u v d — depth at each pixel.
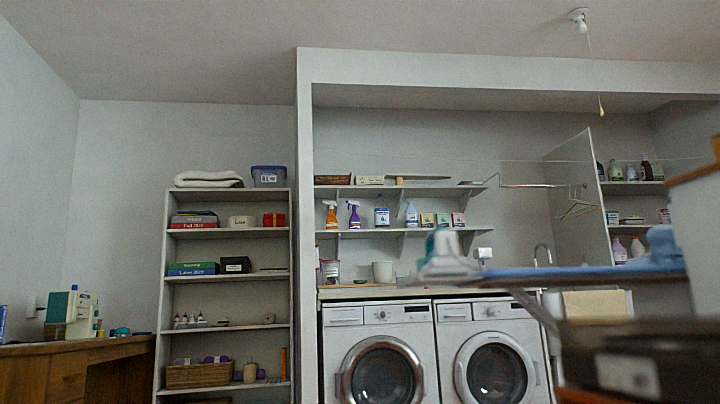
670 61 3.223
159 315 2.788
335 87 2.844
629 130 3.997
